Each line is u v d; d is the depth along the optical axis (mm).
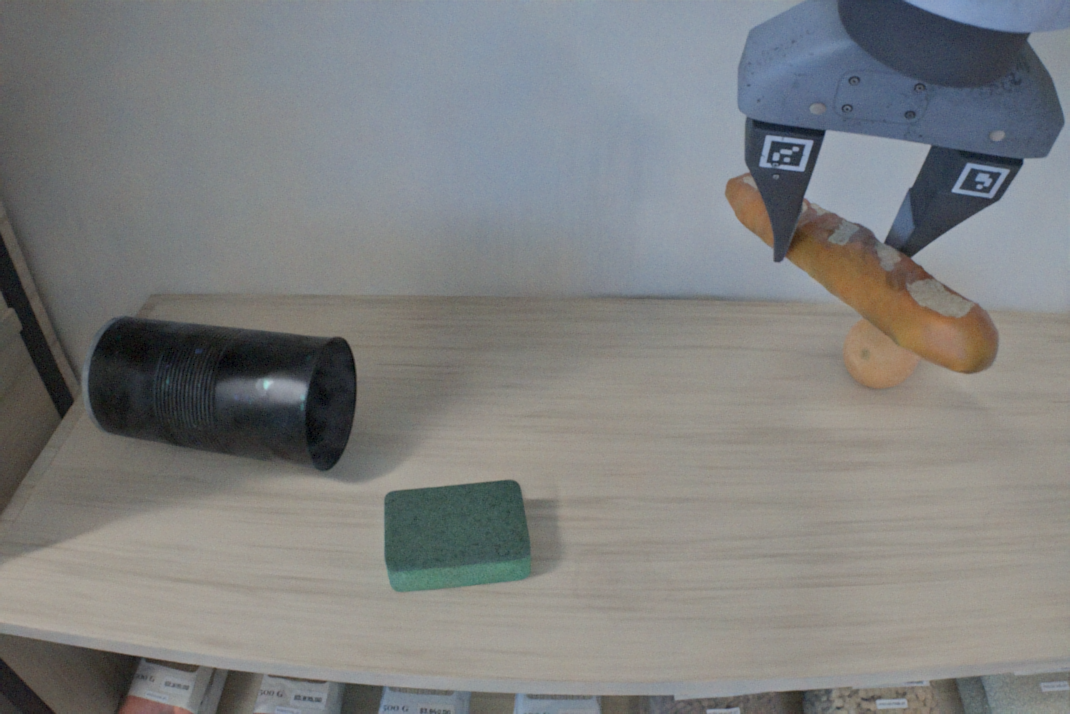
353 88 627
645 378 642
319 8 582
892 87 225
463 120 643
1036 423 586
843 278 296
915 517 511
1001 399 613
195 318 718
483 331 698
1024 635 424
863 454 565
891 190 663
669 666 427
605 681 420
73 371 849
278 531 509
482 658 433
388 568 455
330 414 592
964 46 187
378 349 676
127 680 652
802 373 646
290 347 516
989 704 587
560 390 631
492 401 620
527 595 470
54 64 607
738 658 429
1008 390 622
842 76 226
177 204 701
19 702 484
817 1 231
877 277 276
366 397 624
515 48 601
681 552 495
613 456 569
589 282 744
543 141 653
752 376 643
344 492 539
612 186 678
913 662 417
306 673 431
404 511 485
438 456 570
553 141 653
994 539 489
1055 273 707
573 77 615
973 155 249
